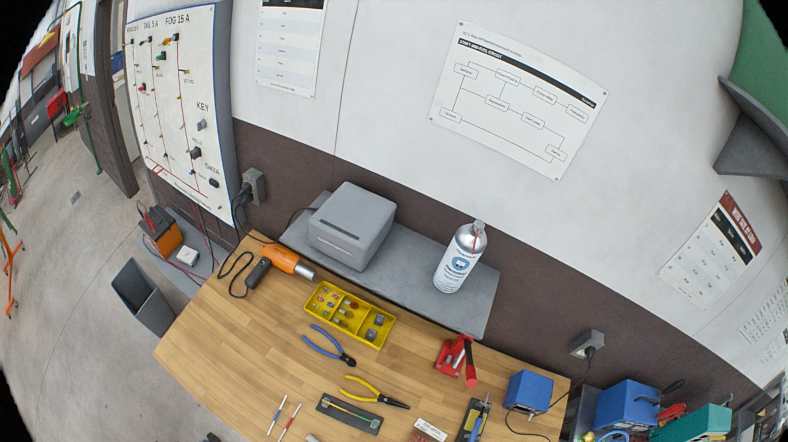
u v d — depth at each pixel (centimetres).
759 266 32.8
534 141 50.8
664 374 75.3
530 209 60.7
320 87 59.9
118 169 166.7
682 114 32.1
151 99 76.0
